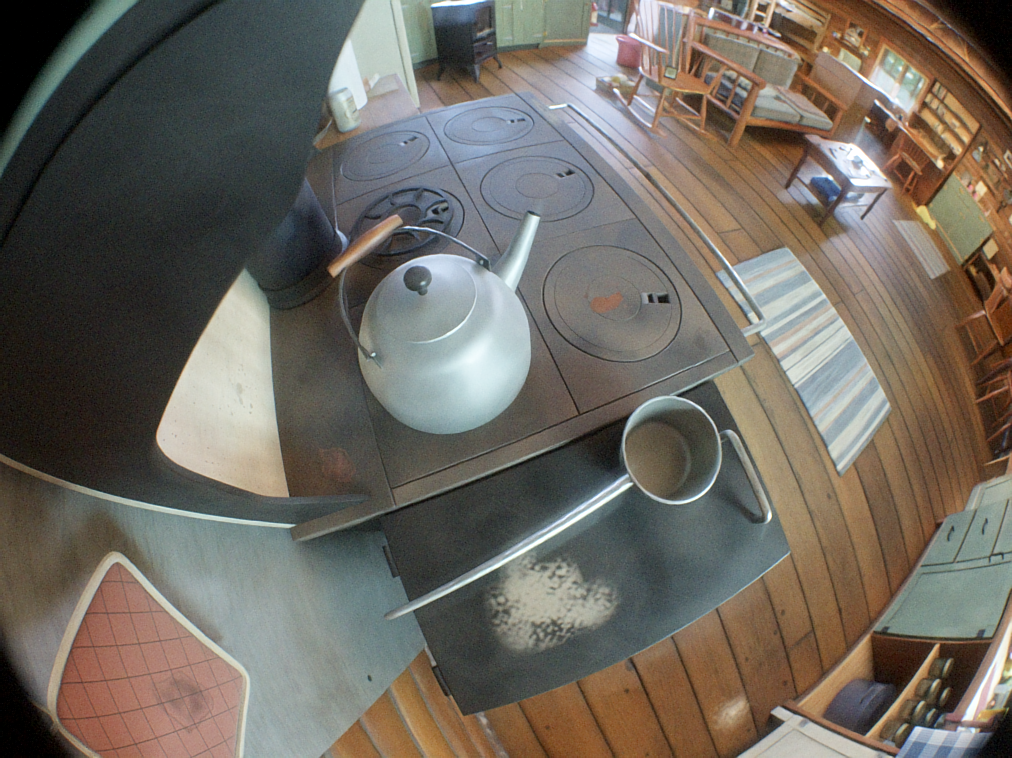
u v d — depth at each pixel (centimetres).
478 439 41.9
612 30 317.8
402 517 39.6
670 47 179.4
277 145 5.6
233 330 36.9
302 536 37.4
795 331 138.9
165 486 15.6
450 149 62.6
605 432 43.1
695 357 45.5
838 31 168.1
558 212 55.0
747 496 39.8
